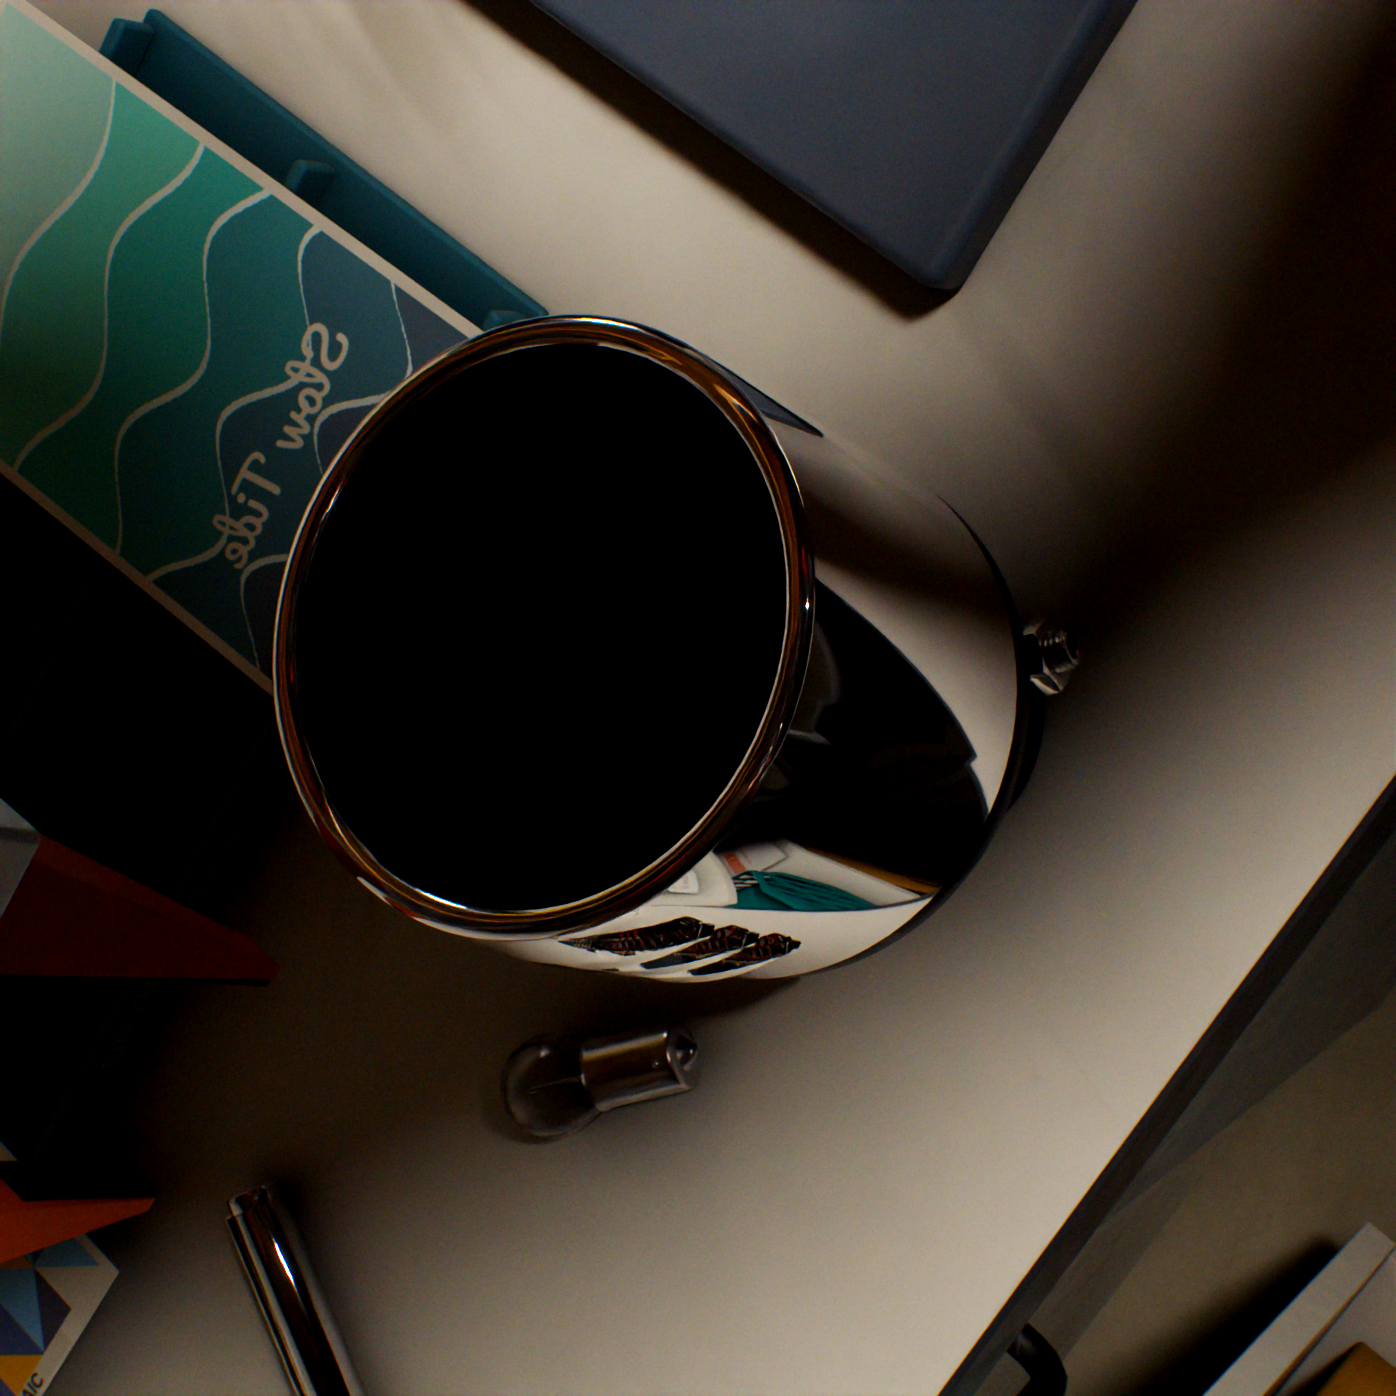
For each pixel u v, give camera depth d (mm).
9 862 390
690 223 550
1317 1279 1244
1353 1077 1420
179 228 595
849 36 509
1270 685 500
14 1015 659
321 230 576
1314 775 497
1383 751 490
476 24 571
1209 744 507
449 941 597
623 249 559
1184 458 504
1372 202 482
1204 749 507
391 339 570
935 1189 544
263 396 588
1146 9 499
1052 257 513
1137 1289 1492
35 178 613
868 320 533
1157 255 502
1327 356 489
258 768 600
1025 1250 535
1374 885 955
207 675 619
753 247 544
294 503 586
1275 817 502
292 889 618
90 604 620
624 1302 584
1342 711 493
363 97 587
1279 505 496
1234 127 493
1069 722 520
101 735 637
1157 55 499
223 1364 642
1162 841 513
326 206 590
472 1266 603
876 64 507
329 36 590
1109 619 514
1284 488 495
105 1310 659
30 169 614
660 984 571
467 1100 599
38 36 608
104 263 606
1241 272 495
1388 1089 1411
